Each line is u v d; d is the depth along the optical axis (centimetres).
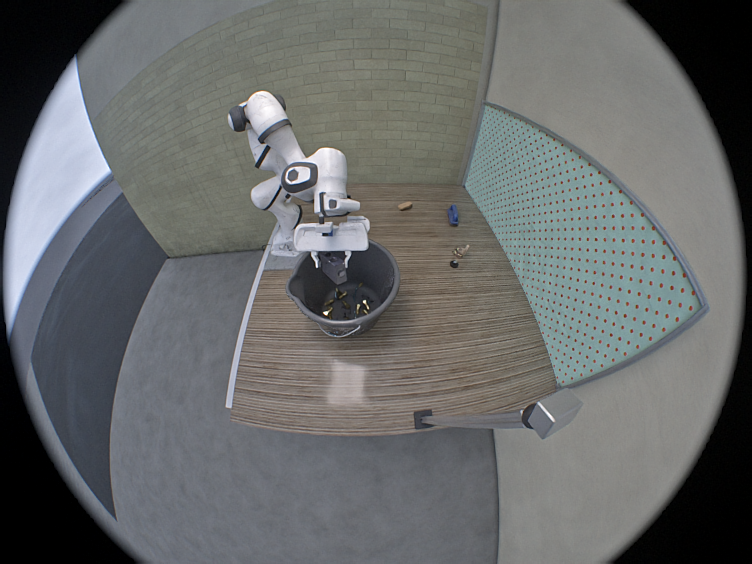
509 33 54.5
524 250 87.3
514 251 95.5
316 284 77.9
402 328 79.0
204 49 58.2
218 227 191.7
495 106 83.7
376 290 85.0
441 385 65.4
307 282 71.9
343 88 105.7
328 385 65.8
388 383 66.5
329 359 71.5
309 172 47.0
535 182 72.8
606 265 42.1
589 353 47.1
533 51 48.1
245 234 204.2
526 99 70.4
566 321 60.5
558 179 58.9
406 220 118.5
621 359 32.9
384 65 93.6
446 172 160.2
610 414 34.9
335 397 63.3
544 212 70.6
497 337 75.3
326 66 91.9
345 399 63.0
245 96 98.3
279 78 93.6
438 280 92.7
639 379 27.3
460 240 109.0
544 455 61.2
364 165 155.2
